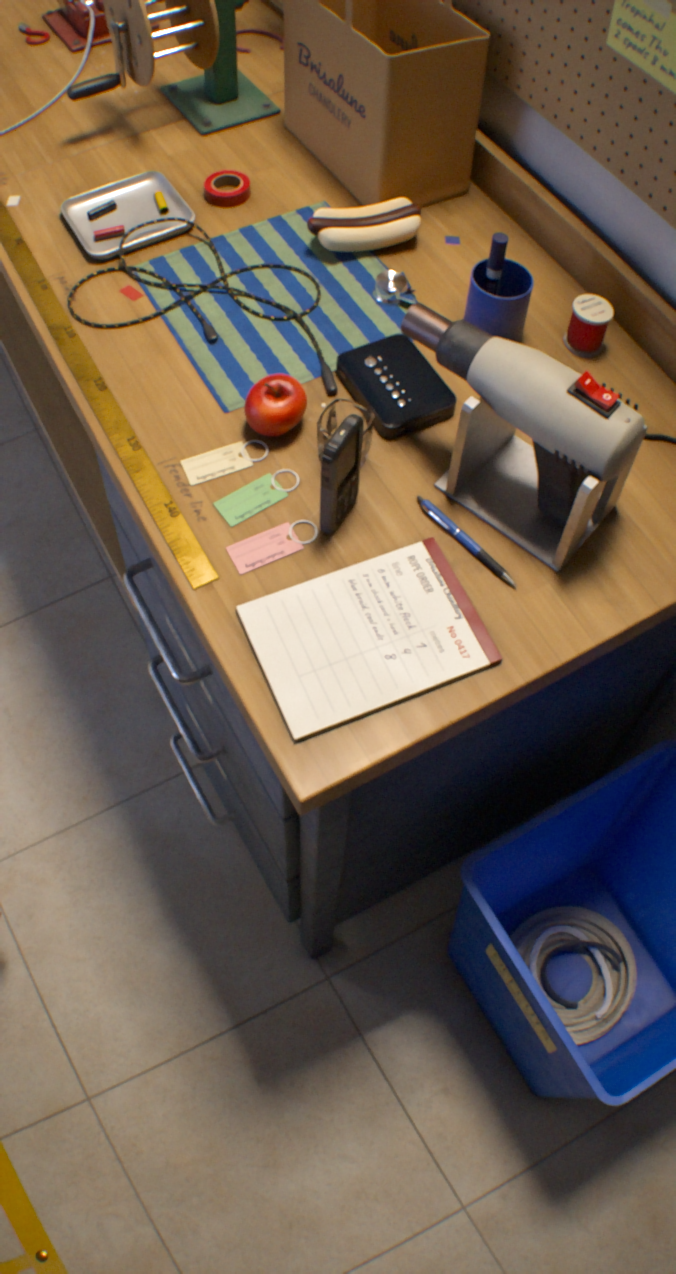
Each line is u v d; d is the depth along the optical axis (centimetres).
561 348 115.8
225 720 117.7
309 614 96.4
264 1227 143.4
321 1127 151.9
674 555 101.4
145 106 141.4
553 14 101.5
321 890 127.7
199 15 123.3
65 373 112.8
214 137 136.8
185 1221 143.6
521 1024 137.7
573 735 134.8
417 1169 148.4
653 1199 144.7
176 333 115.8
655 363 115.1
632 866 160.2
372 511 103.4
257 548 100.8
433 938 167.9
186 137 136.8
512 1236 142.5
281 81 145.1
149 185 130.1
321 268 121.8
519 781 140.0
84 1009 160.7
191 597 98.1
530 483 105.1
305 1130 151.6
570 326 113.7
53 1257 139.2
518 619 97.3
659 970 163.9
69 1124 150.9
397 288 117.1
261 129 137.9
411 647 94.7
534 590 99.0
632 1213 143.6
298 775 89.1
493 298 108.1
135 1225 142.8
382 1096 154.5
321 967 165.4
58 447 191.8
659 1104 153.0
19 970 163.6
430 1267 140.1
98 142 136.5
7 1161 147.0
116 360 113.8
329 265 122.1
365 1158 149.4
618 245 115.7
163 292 119.4
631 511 104.1
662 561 101.0
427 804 123.5
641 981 163.2
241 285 120.1
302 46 121.8
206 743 146.6
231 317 117.2
